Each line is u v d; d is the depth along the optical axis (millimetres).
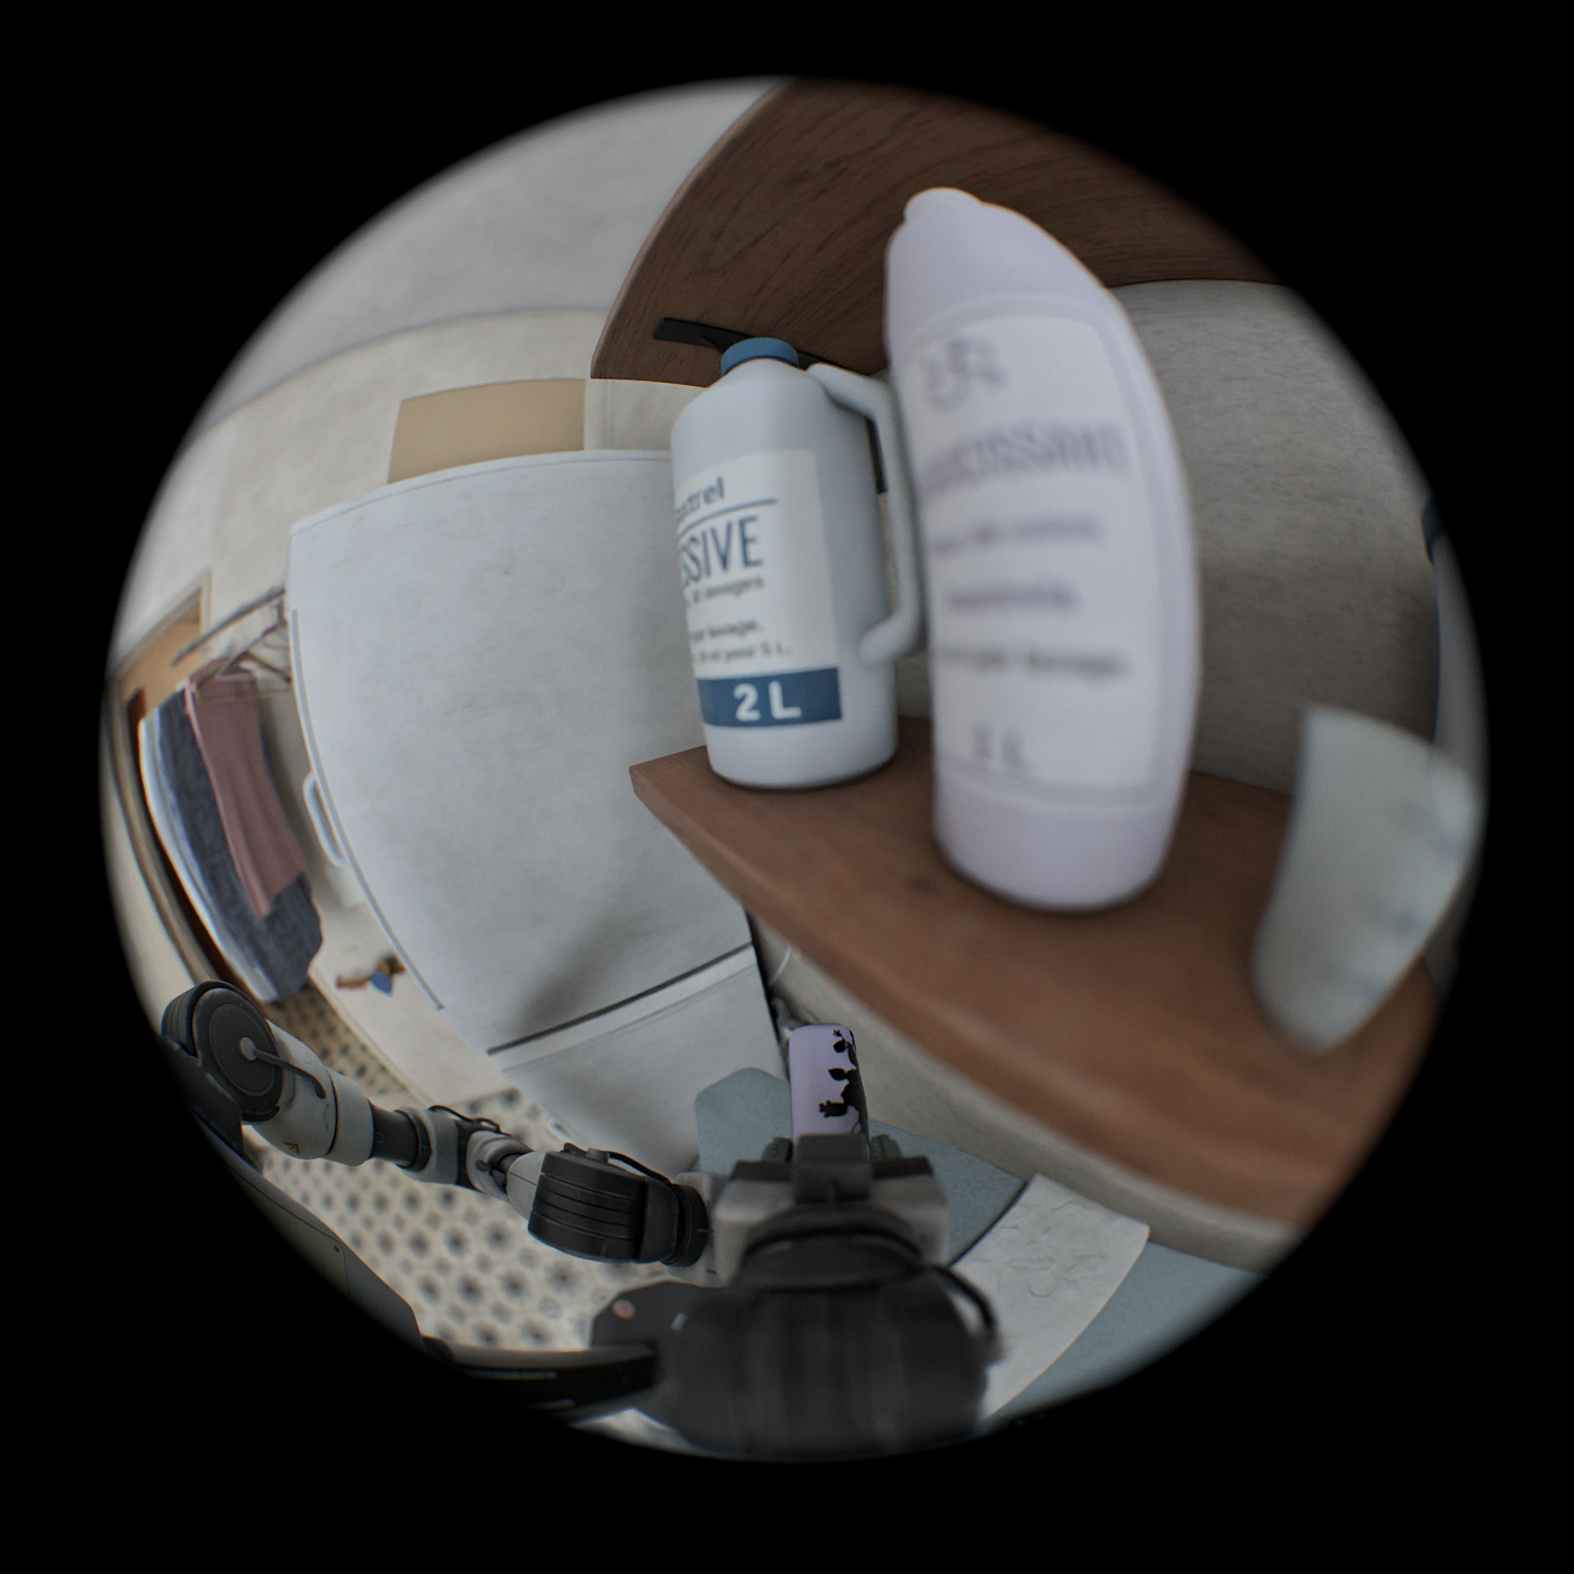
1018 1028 60
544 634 406
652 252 71
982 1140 367
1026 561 66
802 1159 108
